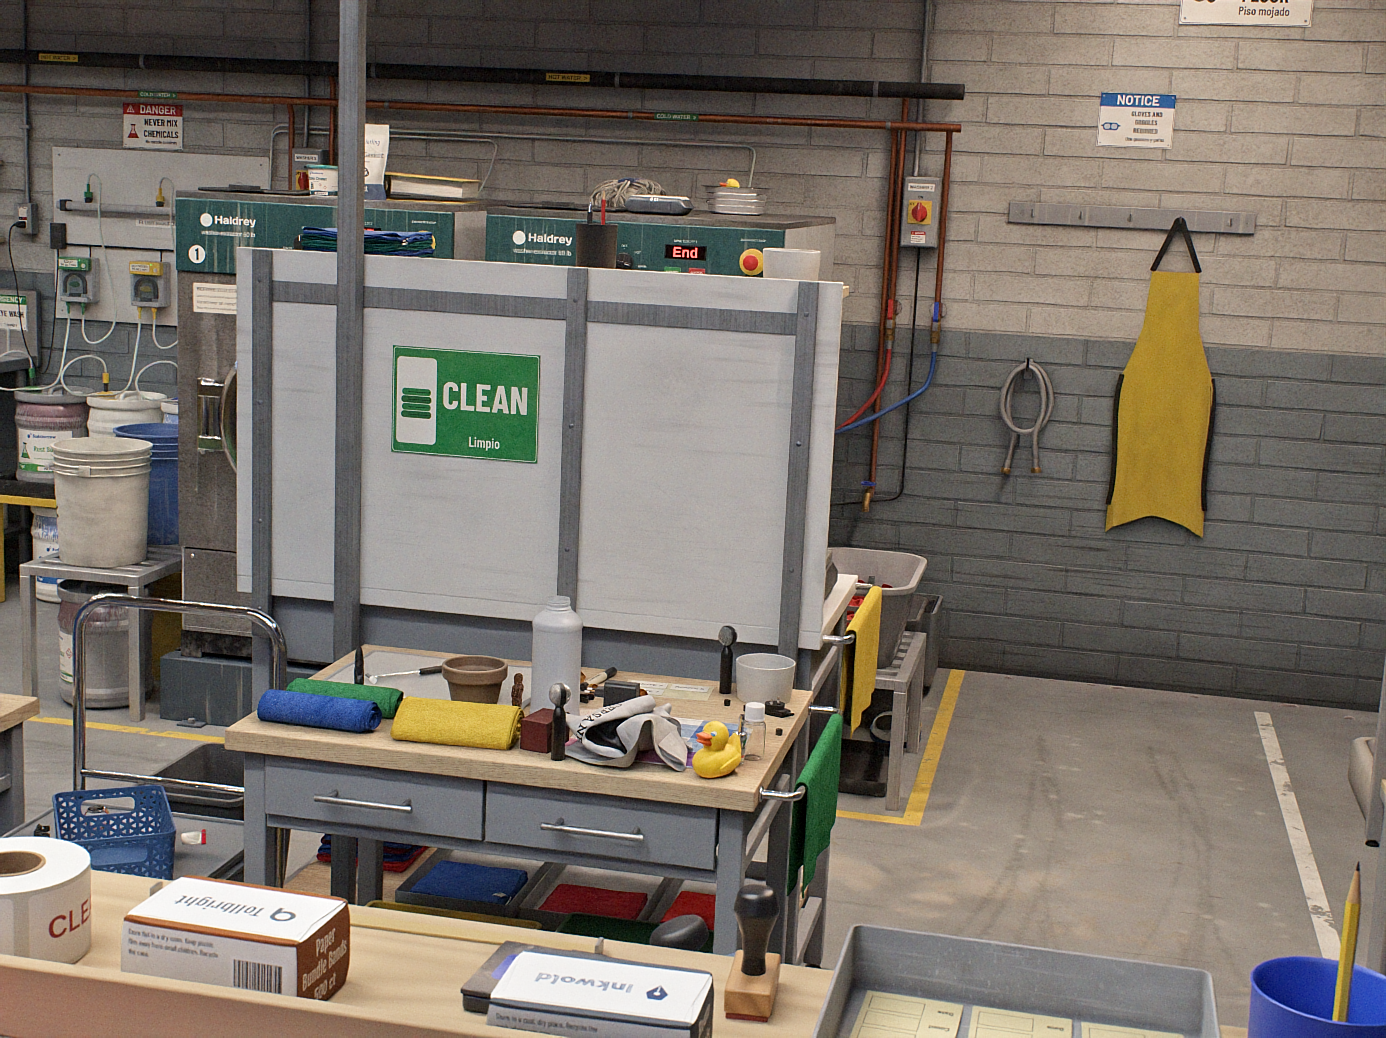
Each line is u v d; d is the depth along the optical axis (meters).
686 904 3.829
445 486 3.596
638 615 3.555
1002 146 6.352
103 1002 1.038
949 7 6.313
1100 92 6.252
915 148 6.380
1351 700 6.416
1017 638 6.636
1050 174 6.335
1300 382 6.274
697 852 2.933
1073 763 5.681
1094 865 4.836
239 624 5.609
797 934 3.866
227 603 5.606
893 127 6.336
